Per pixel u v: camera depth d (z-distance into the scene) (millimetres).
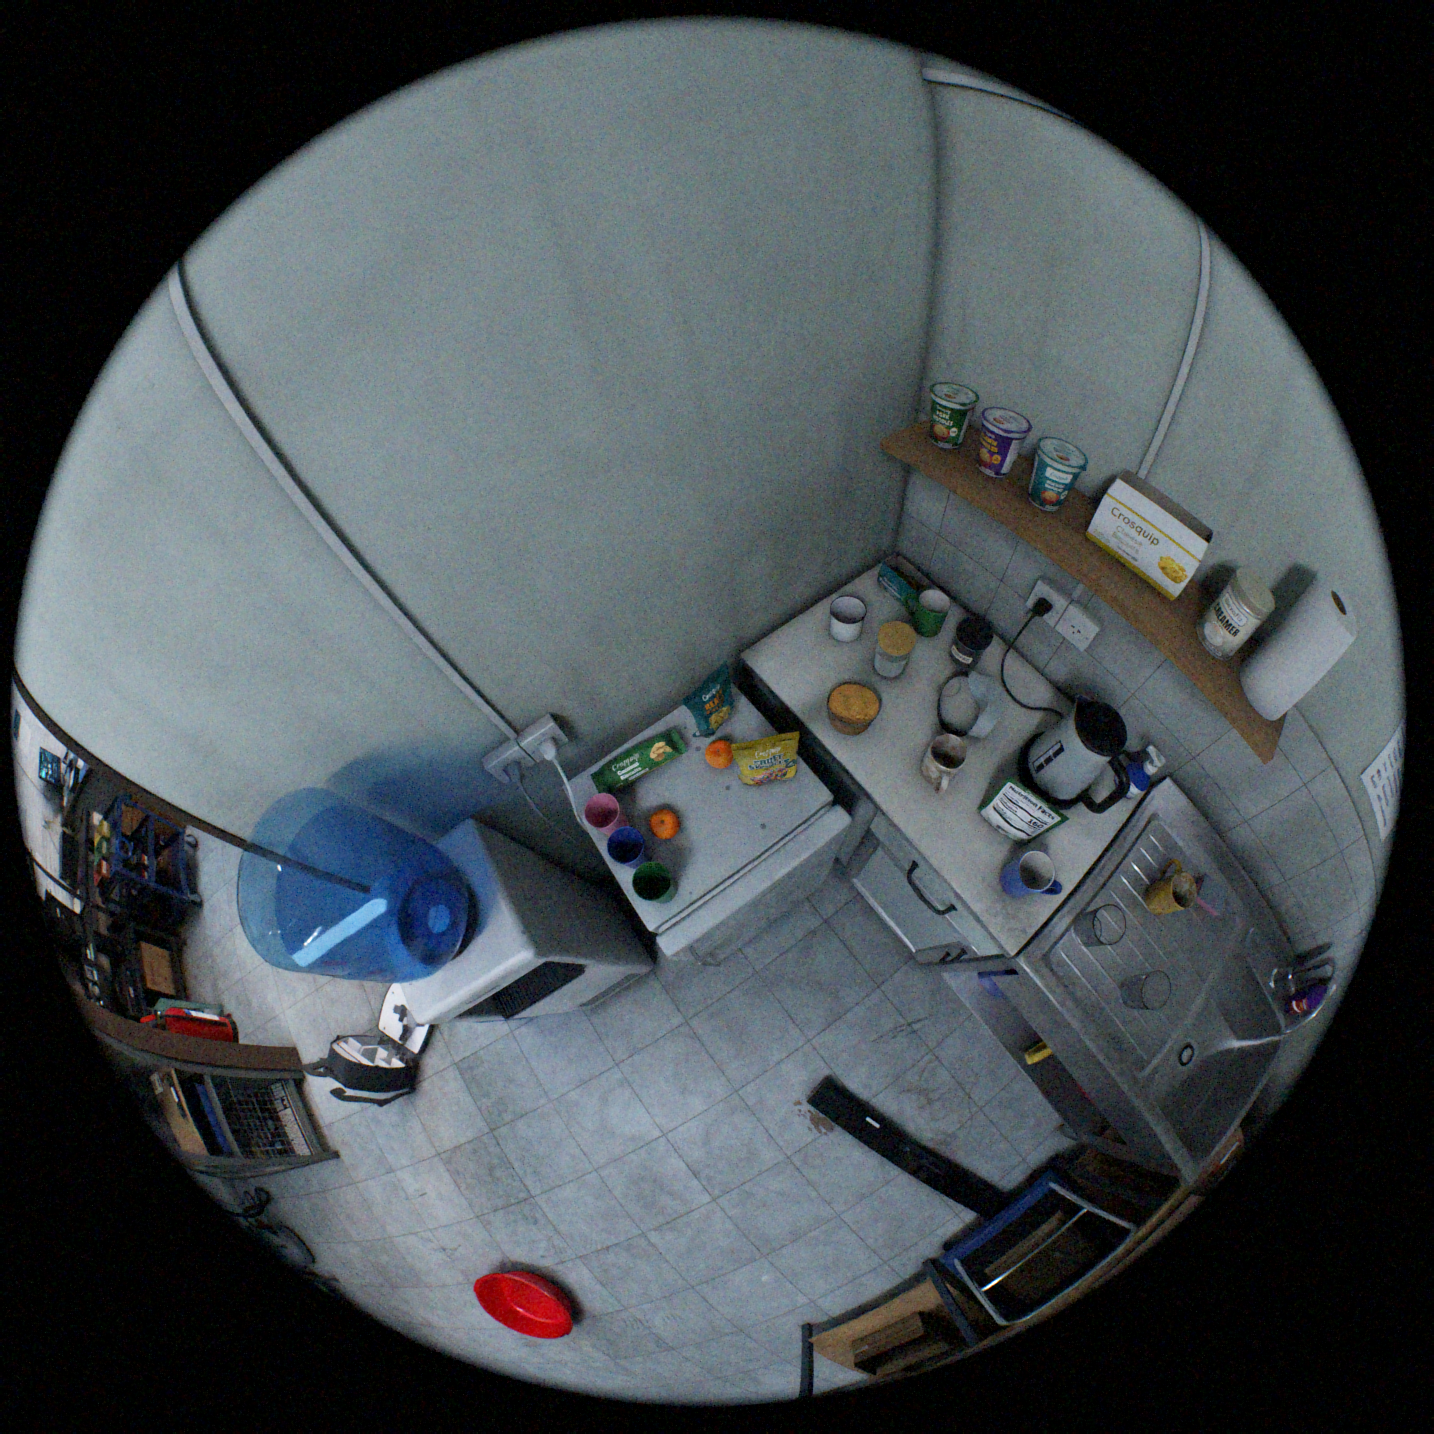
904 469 1091
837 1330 752
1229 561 532
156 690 425
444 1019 807
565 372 535
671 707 1244
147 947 1505
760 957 1627
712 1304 962
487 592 705
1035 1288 629
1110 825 880
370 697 692
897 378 852
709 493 823
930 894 1046
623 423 636
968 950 1018
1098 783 930
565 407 571
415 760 843
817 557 1150
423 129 204
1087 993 732
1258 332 239
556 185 344
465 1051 1544
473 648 761
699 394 666
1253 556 482
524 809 1173
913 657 1154
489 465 569
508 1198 1234
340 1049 1282
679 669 1148
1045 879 803
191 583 396
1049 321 573
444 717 820
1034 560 930
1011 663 1108
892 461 1042
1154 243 299
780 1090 1390
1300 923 534
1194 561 522
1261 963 616
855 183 479
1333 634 303
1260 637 530
